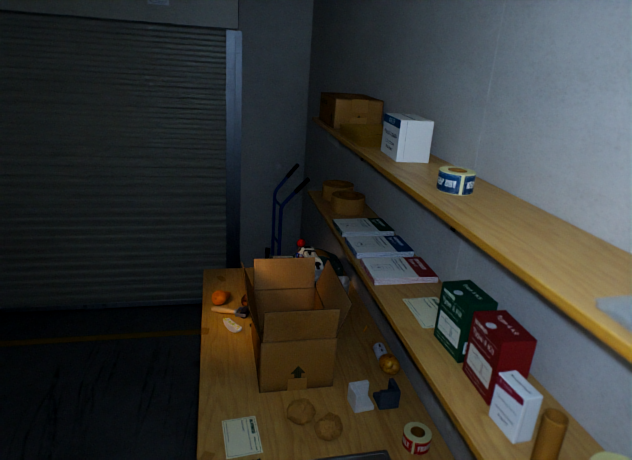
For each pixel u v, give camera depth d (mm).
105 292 3624
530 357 918
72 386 2832
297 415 1439
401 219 1776
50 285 3506
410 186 1113
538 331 1031
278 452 1364
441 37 1452
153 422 2610
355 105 1845
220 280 2332
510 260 736
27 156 3172
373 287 1390
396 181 1189
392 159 1392
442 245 1460
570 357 939
